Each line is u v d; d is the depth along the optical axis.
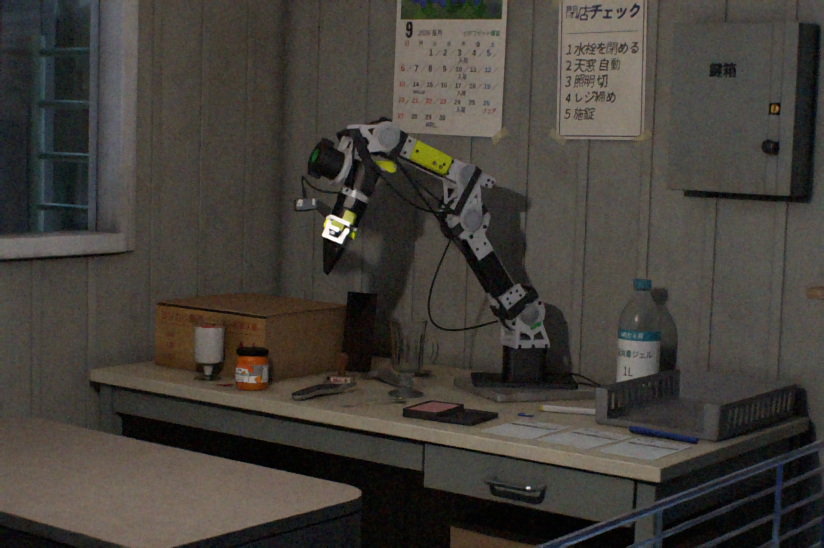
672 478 2.542
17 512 1.903
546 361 3.318
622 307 3.199
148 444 2.335
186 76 3.443
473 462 2.682
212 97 3.516
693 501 2.615
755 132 2.900
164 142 3.407
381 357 3.550
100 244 3.241
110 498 1.991
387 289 3.562
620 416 2.875
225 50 3.537
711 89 2.948
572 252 3.262
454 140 3.424
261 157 3.667
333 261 2.969
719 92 2.939
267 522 1.903
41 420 2.492
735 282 3.045
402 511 3.572
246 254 3.648
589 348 3.253
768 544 1.276
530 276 3.329
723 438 2.698
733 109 2.924
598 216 3.220
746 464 2.782
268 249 3.715
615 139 3.178
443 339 3.476
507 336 3.153
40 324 3.162
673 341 3.134
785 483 1.295
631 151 3.164
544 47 3.271
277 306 3.283
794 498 2.961
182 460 2.232
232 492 2.048
